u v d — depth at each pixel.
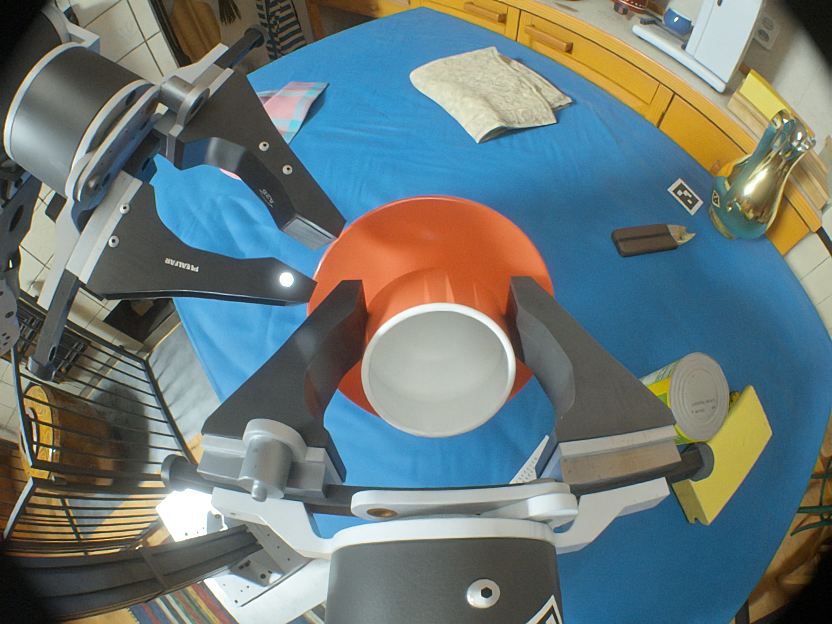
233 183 0.457
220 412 0.098
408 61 0.568
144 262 0.094
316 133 0.488
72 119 0.062
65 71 0.054
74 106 0.061
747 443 0.250
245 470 0.073
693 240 0.399
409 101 0.511
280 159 0.126
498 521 0.060
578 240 0.399
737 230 0.356
